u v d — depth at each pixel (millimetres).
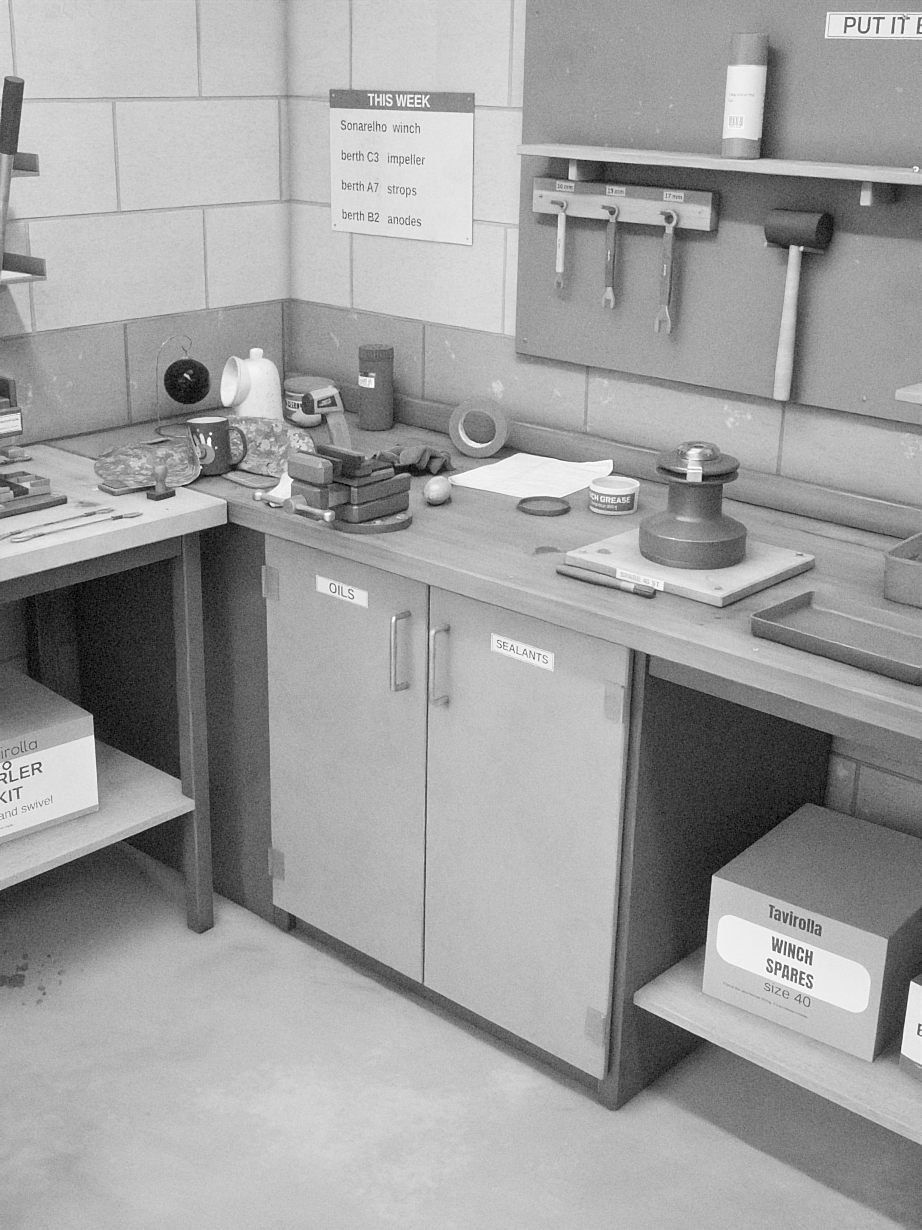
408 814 2793
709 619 2317
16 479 2850
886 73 2546
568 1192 2460
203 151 3377
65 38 3067
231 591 3019
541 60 2998
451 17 3147
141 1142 2552
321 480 2584
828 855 2592
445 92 3200
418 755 2738
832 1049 2456
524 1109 2650
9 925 3168
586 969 2584
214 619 3078
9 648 3315
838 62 2596
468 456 3211
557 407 3203
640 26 2834
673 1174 2504
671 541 2464
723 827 2690
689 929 2688
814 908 2431
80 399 3296
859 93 2585
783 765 2803
